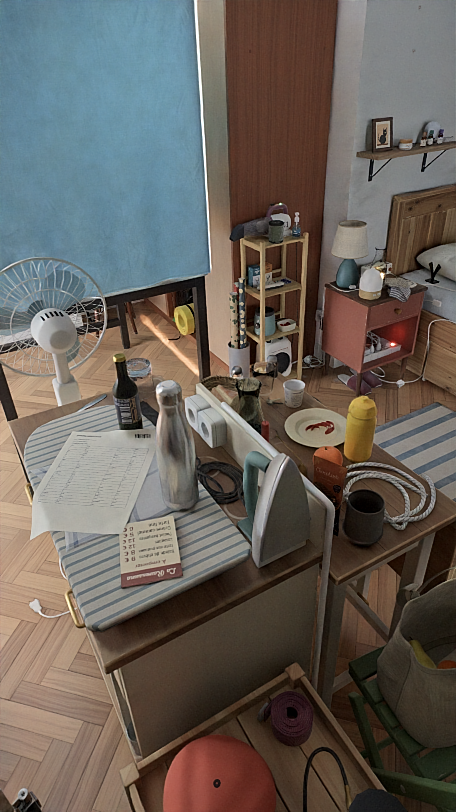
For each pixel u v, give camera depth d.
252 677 1.129
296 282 2.886
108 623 0.804
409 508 1.243
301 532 0.981
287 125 2.598
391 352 3.044
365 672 1.213
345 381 3.143
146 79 1.728
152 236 1.981
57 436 1.205
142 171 1.848
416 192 2.919
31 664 1.746
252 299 2.986
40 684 1.690
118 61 1.661
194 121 1.858
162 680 0.961
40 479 1.083
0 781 1.471
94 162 1.768
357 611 1.869
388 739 1.430
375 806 0.706
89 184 1.790
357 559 1.134
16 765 1.502
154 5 1.647
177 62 1.752
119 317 3.476
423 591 1.493
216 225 2.849
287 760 0.973
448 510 1.246
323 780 0.945
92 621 0.806
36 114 1.633
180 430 0.894
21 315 1.503
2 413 2.998
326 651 1.321
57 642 1.808
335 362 3.288
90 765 1.494
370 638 1.782
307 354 3.414
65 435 1.208
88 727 1.577
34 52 1.559
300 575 1.032
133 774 0.932
